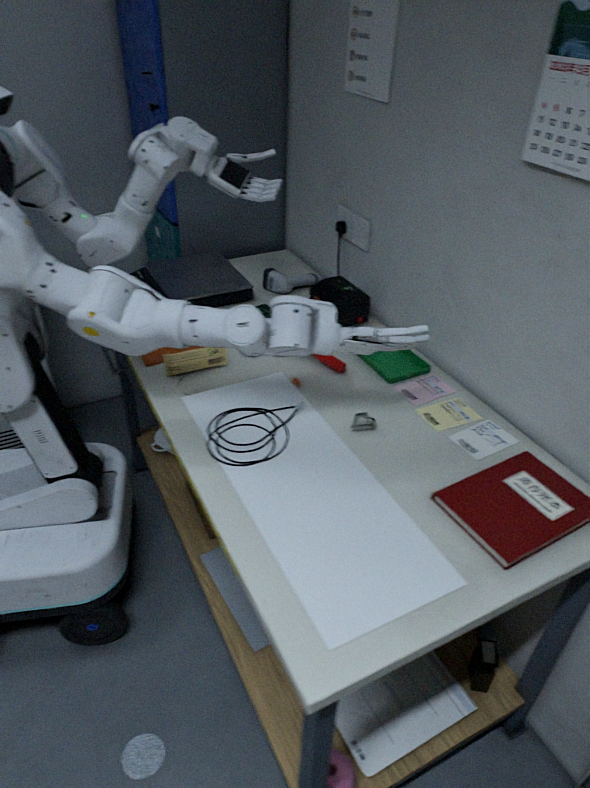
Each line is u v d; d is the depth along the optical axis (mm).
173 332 1043
